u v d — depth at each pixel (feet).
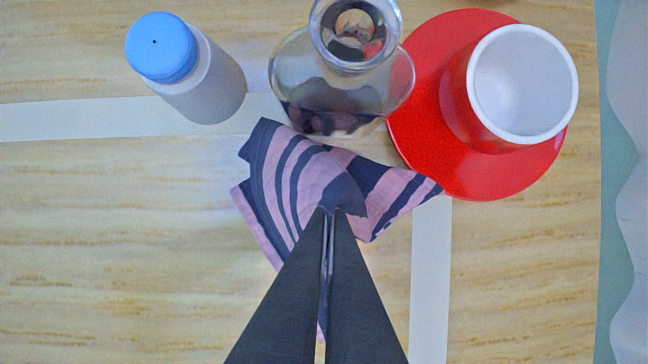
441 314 1.042
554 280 1.051
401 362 0.299
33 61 1.008
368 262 1.036
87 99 1.012
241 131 1.024
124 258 1.019
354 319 0.329
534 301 1.050
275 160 0.702
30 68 1.008
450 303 1.043
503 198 1.045
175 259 1.022
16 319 1.011
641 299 1.010
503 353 1.048
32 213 1.011
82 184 1.014
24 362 1.012
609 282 1.452
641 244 0.990
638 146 1.045
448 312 1.043
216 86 0.826
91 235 1.016
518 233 1.047
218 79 0.819
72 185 1.013
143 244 1.020
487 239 1.045
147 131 1.017
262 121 0.897
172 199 1.021
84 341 1.017
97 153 1.015
